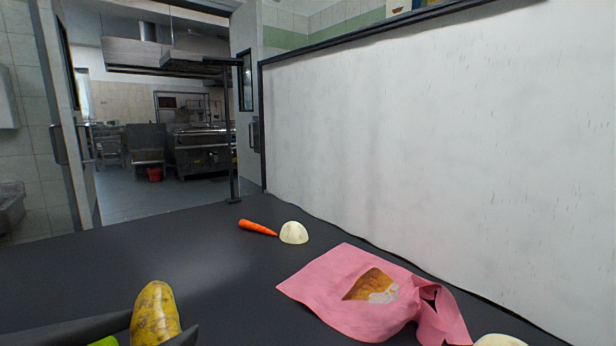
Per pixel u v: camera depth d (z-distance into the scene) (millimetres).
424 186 681
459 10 552
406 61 678
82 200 1225
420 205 699
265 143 1335
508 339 429
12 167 1337
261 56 1653
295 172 1163
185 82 8875
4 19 1241
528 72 488
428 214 679
